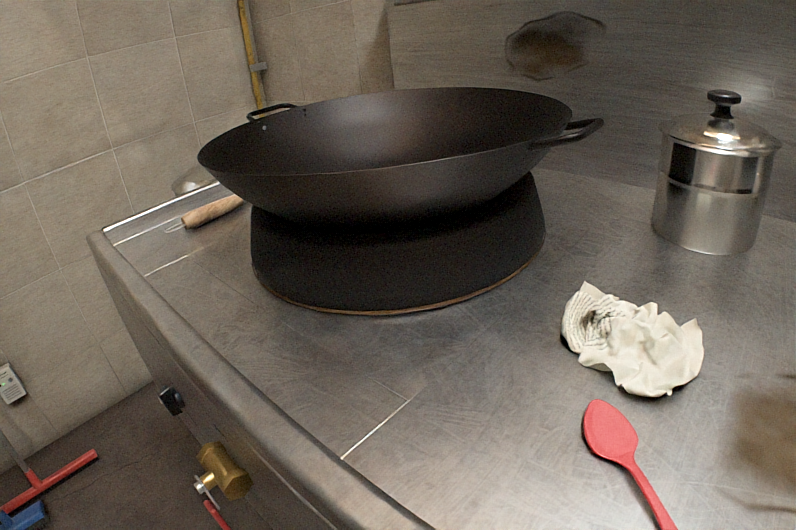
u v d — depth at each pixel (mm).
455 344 388
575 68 767
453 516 245
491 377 348
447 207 412
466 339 392
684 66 636
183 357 348
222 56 1417
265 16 1386
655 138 725
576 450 276
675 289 422
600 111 774
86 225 1220
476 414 315
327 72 1303
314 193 360
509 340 385
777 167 597
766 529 196
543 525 232
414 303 431
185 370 359
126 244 666
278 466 260
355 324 427
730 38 566
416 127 711
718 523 209
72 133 1114
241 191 400
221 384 314
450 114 698
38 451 1199
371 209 382
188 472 1160
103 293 1312
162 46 1248
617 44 695
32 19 918
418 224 441
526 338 385
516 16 795
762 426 260
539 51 799
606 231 547
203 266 566
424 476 273
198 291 508
